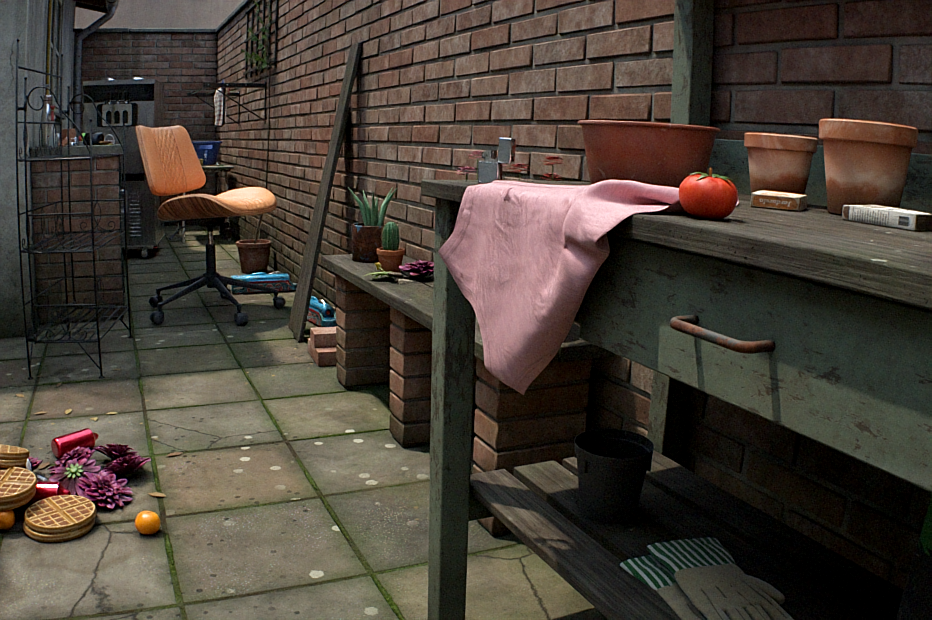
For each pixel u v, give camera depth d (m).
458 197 1.151
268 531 1.769
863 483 1.163
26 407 2.453
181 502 1.881
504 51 2.150
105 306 3.684
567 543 1.168
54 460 2.061
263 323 3.756
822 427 0.599
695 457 1.552
